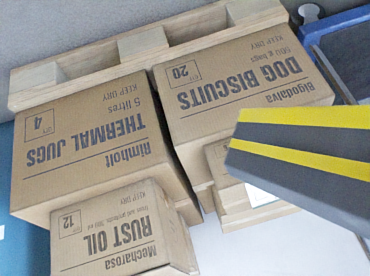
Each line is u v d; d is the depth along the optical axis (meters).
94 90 0.849
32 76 0.888
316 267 1.066
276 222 1.164
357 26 0.893
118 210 0.705
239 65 0.794
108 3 0.827
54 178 0.731
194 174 0.856
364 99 1.356
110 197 0.726
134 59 0.848
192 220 1.096
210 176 0.893
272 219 1.082
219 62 0.812
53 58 0.911
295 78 0.741
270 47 0.805
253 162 0.057
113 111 0.797
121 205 0.709
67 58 0.912
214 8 0.897
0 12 0.775
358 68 1.069
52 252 0.693
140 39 0.883
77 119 0.809
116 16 0.864
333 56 0.980
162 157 0.701
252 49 0.813
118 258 0.652
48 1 0.782
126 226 0.683
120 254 0.655
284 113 0.053
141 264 0.634
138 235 0.666
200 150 0.750
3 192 0.931
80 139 0.774
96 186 0.703
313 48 0.886
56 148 0.775
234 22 0.849
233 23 0.864
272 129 0.055
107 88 0.842
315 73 0.738
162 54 0.836
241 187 0.681
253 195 0.741
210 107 0.744
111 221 0.696
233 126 0.706
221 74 0.790
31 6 0.782
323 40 0.906
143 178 0.728
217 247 1.158
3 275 0.794
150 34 0.886
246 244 1.145
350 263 1.053
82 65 0.947
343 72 1.067
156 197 0.704
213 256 1.145
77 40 0.896
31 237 0.854
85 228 0.702
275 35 0.823
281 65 0.768
